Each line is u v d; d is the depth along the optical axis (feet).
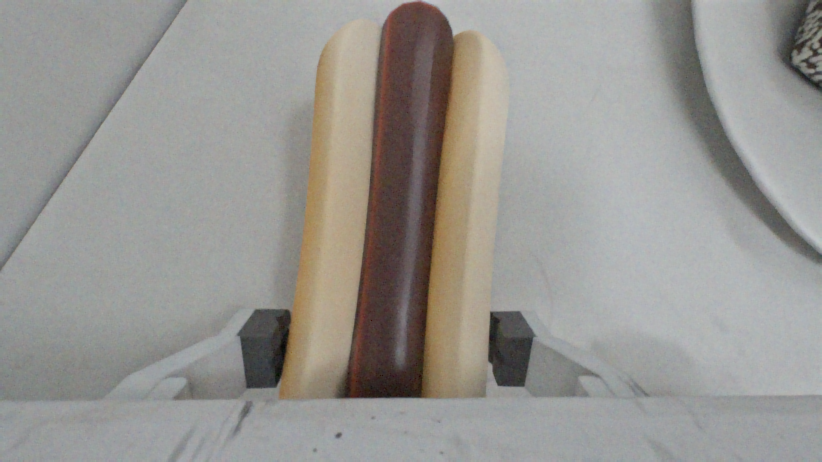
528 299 0.459
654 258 0.466
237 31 0.483
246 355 0.314
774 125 0.435
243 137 0.470
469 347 0.315
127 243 0.456
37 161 0.433
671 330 0.459
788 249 0.470
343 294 0.335
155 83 0.475
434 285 0.346
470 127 0.328
